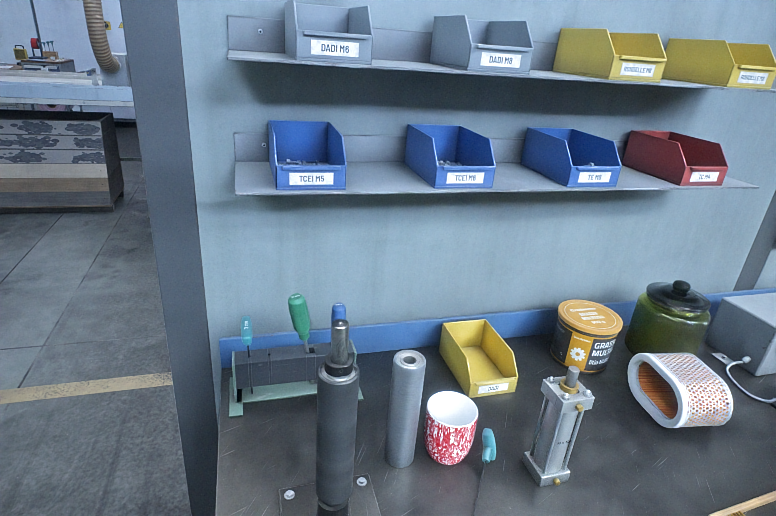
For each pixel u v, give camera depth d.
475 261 1.078
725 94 1.070
